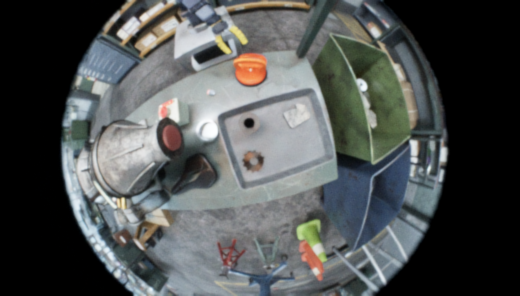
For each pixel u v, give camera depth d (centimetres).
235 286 111.5
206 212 98.7
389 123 45.8
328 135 35.6
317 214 95.2
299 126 39.7
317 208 94.8
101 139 12.0
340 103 43.6
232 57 67.8
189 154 42.0
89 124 100.7
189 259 107.8
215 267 106.5
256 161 41.0
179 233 103.2
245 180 41.3
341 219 54.1
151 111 41.6
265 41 86.6
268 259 75.3
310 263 82.7
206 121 38.4
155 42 75.2
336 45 27.8
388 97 40.3
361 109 31.2
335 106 48.4
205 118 41.0
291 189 41.5
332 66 38.1
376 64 38.2
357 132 37.0
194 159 37.3
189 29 39.0
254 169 39.7
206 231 100.6
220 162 41.7
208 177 37.4
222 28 18.8
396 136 37.4
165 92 40.9
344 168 51.6
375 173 30.1
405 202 83.0
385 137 45.1
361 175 37.3
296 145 40.2
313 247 69.2
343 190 53.4
